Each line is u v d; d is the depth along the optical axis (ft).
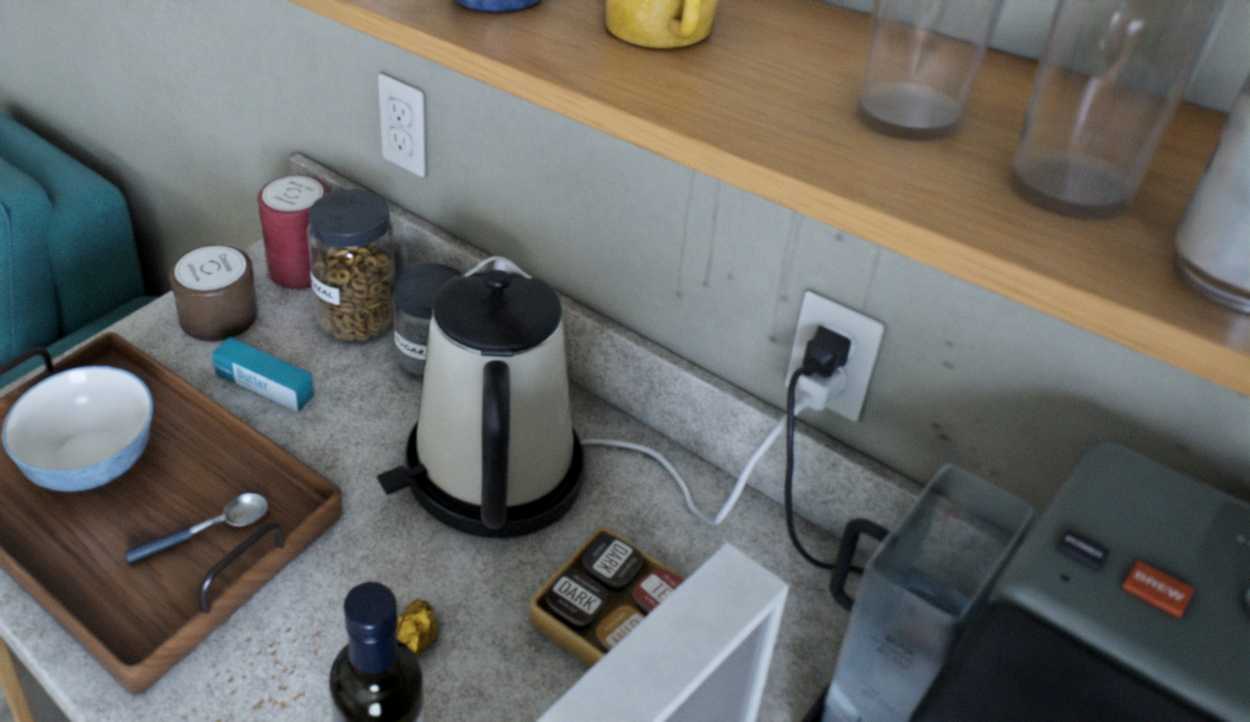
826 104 2.403
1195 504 2.406
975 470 3.113
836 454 3.364
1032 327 2.810
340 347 4.320
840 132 2.310
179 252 6.222
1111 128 2.278
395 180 4.461
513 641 3.262
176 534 3.540
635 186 3.548
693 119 2.377
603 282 3.849
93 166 6.548
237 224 5.587
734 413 3.587
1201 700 2.073
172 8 5.118
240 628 3.336
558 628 3.192
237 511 3.644
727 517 3.591
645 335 3.815
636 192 3.556
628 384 3.893
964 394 3.031
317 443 3.919
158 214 6.200
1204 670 2.103
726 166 2.278
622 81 2.525
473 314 3.327
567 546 3.523
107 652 3.163
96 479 3.608
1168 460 2.717
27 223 5.707
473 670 3.193
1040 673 2.107
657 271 3.642
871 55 2.572
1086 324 1.894
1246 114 1.712
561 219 3.862
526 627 3.297
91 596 3.417
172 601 3.388
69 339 5.983
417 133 4.199
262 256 4.816
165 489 3.743
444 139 4.128
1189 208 1.852
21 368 5.811
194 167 5.649
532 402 3.347
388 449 3.882
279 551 3.426
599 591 3.251
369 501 3.700
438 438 3.507
